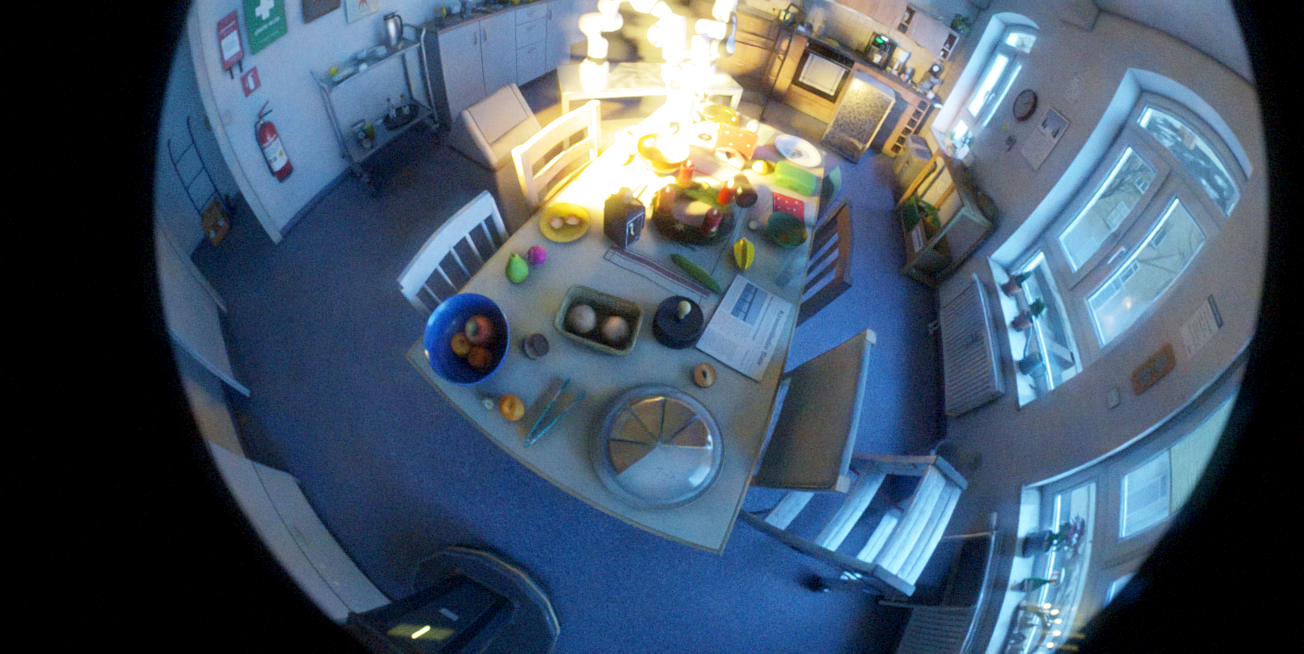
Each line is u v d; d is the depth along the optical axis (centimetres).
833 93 350.5
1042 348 109.8
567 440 55.2
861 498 70.6
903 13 285.5
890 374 164.1
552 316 75.2
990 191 193.8
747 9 350.1
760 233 116.4
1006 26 227.1
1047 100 140.3
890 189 320.4
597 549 74.0
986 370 120.4
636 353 75.2
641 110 297.5
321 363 67.1
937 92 345.4
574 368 67.8
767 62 337.2
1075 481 38.6
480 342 58.1
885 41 308.5
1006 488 67.2
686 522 48.1
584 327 72.0
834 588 62.1
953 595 35.1
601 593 58.4
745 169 141.8
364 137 139.8
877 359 170.5
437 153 191.8
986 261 170.6
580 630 40.5
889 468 75.9
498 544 60.2
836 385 69.2
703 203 119.6
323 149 115.7
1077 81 107.7
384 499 46.3
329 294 92.2
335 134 121.0
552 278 82.8
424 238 144.8
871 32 339.9
